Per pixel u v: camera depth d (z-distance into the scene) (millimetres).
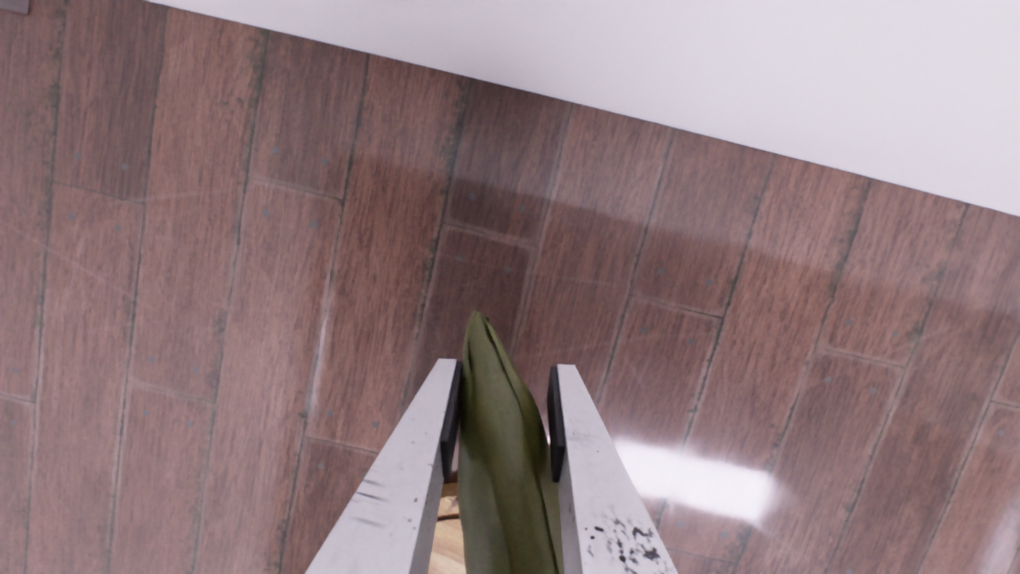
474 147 302
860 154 263
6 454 345
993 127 193
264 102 301
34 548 357
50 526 354
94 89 302
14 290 325
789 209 303
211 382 332
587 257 311
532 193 306
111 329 327
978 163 234
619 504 90
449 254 313
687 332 317
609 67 230
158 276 321
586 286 314
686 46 191
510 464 117
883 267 307
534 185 305
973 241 303
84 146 308
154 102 302
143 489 346
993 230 302
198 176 309
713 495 336
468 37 235
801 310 313
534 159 302
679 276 312
